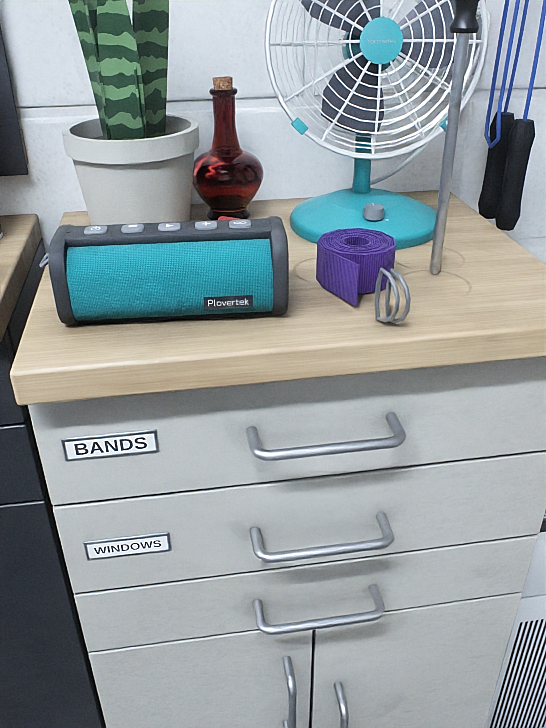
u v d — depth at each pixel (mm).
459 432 636
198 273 538
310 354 536
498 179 847
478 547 725
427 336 547
